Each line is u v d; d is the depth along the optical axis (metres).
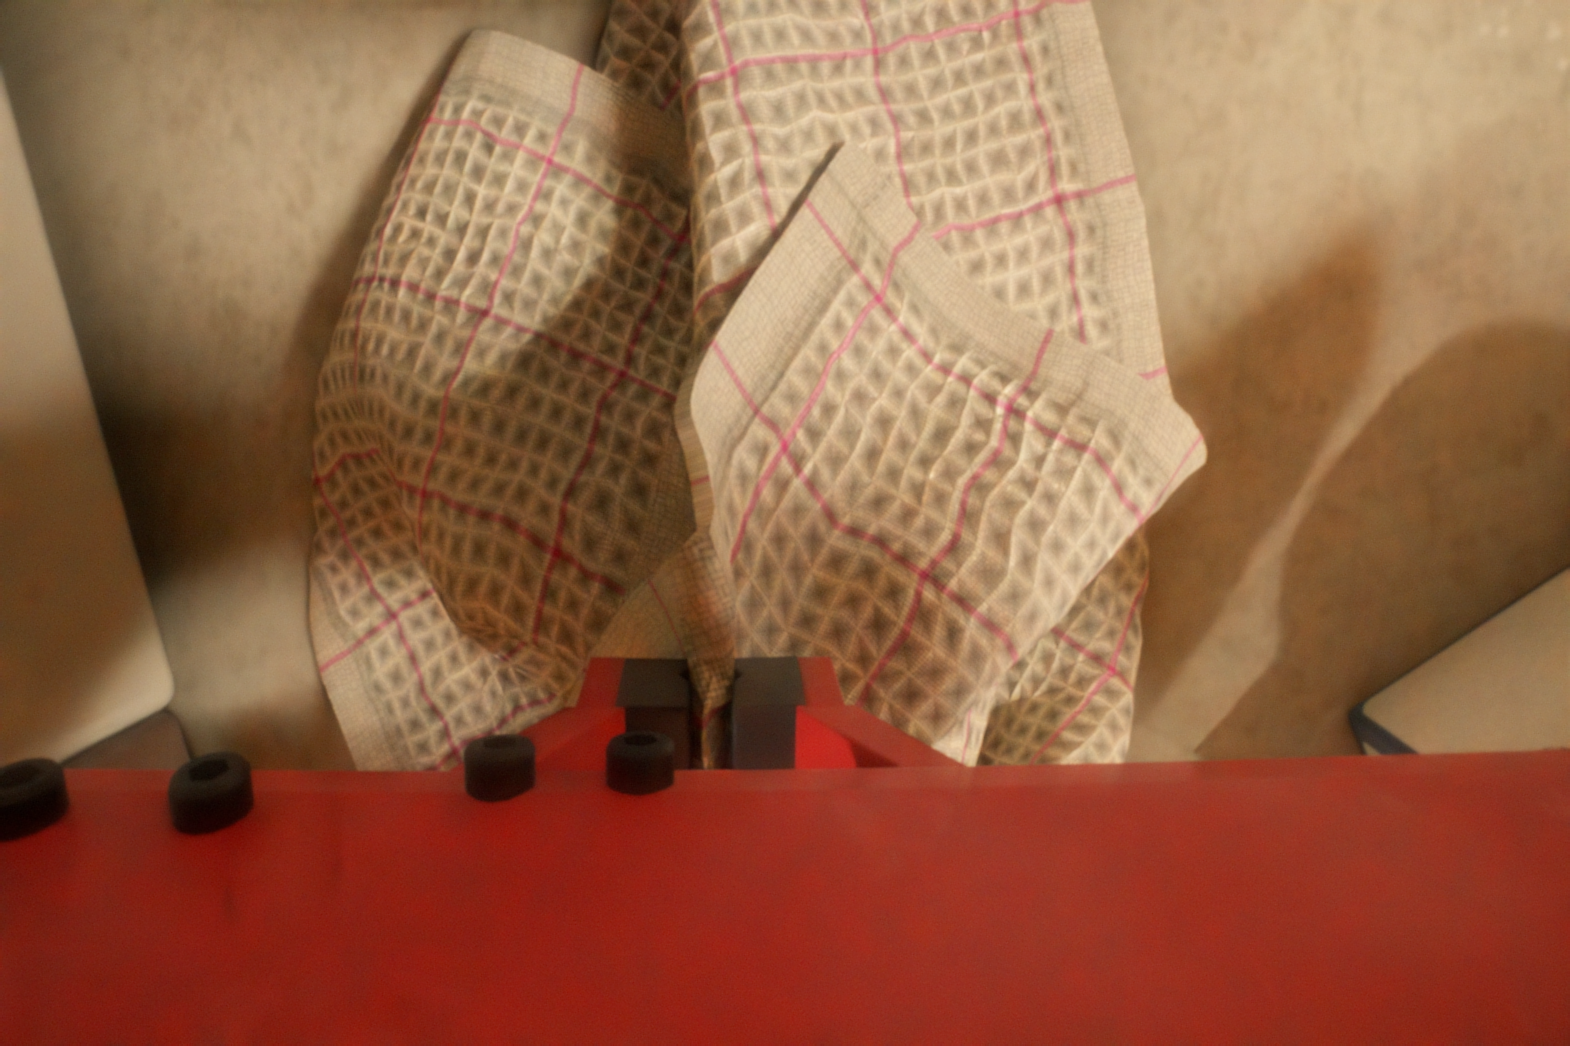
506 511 0.160
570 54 0.197
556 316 0.175
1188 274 0.188
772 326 0.147
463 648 0.216
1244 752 0.201
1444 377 0.185
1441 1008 0.052
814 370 0.149
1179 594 0.197
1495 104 0.177
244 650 0.227
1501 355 0.183
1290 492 0.192
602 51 0.191
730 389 0.141
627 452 0.163
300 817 0.068
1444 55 0.177
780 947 0.057
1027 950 0.057
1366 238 0.183
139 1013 0.050
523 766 0.072
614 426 0.165
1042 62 0.173
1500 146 0.178
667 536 0.156
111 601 0.200
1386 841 0.067
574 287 0.178
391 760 0.211
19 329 0.190
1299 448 0.190
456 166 0.185
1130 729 0.190
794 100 0.160
